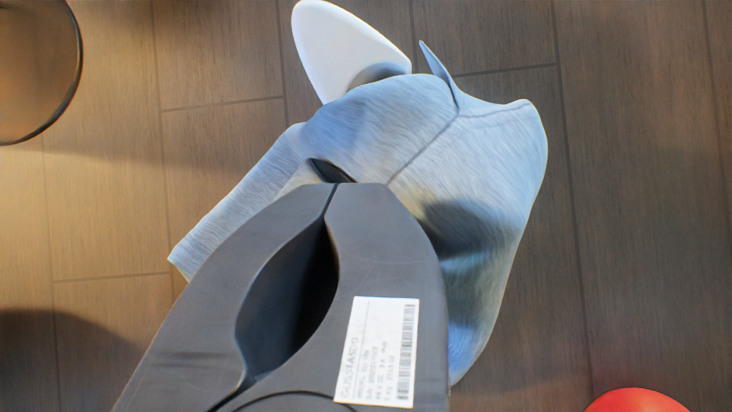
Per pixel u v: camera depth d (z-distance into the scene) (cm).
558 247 24.5
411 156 18.3
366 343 8.9
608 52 24.5
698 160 23.9
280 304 12.2
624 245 24.2
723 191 23.7
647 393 21.2
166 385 8.7
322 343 9.1
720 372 23.6
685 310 23.8
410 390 8.1
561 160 24.6
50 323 27.4
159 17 27.1
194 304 10.2
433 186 17.4
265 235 12.2
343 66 18.2
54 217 27.5
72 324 27.3
